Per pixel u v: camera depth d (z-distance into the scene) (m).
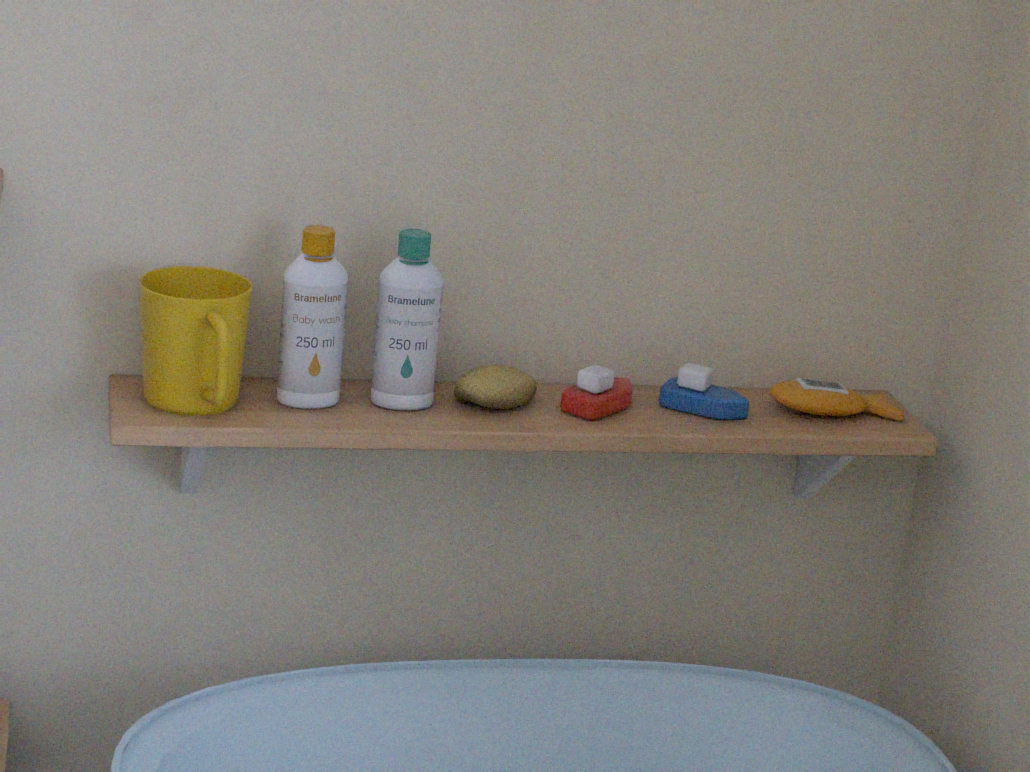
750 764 2.066
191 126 1.876
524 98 1.928
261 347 1.966
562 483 2.081
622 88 1.943
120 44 1.837
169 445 1.835
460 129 1.927
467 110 1.922
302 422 1.870
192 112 1.872
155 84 1.856
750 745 2.064
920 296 2.084
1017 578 1.928
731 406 1.974
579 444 1.913
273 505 2.028
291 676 1.985
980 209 2.021
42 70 1.832
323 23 1.866
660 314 2.035
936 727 2.099
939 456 2.105
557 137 1.948
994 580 1.975
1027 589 1.907
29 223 1.879
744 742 2.065
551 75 1.925
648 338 2.042
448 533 2.076
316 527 2.045
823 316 2.071
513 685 2.041
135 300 1.925
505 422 1.919
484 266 1.981
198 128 1.878
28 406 1.942
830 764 2.030
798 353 2.080
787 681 2.067
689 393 1.981
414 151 1.926
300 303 1.864
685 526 2.127
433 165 1.934
